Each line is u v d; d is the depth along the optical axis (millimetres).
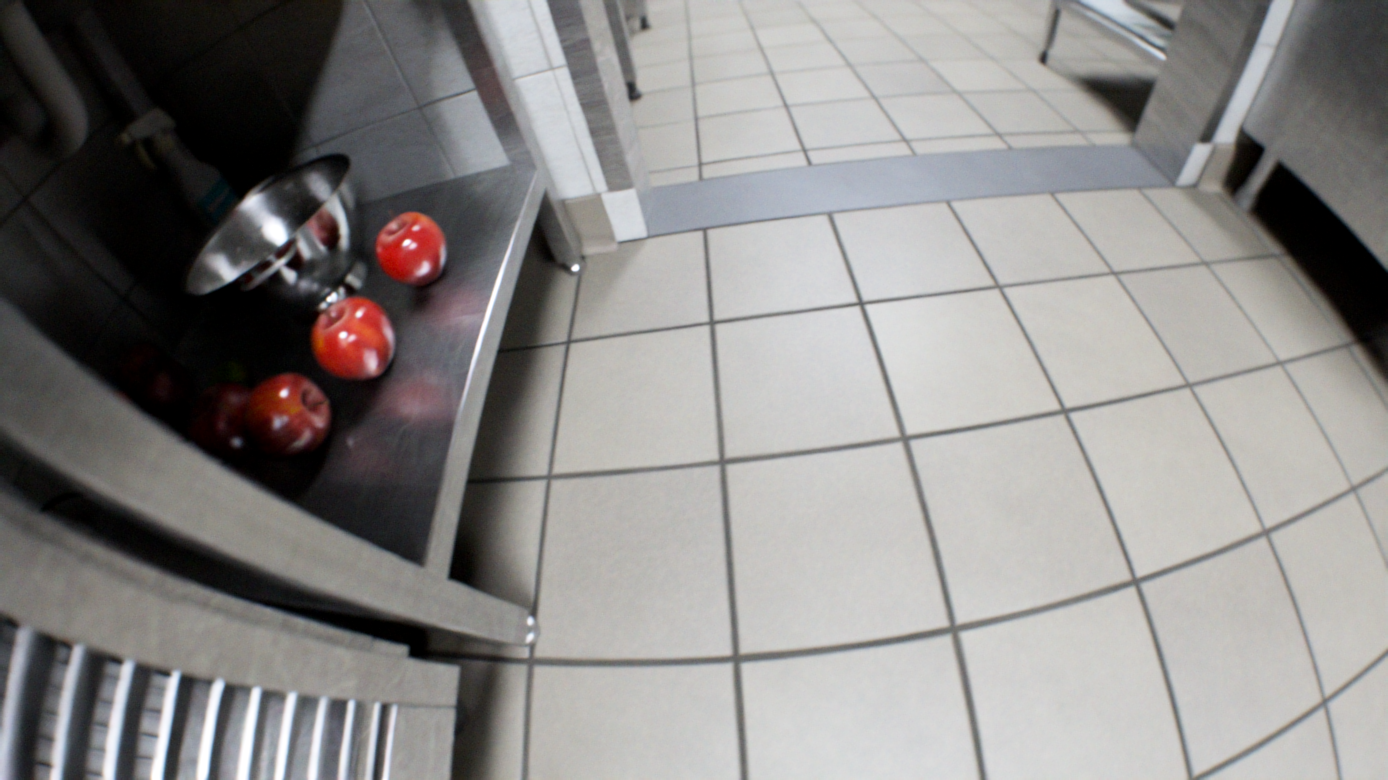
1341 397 404
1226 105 565
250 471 370
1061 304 591
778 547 467
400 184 679
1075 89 967
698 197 849
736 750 356
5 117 183
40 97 188
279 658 169
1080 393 508
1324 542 318
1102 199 710
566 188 715
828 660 393
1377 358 413
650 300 707
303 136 589
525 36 531
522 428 601
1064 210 707
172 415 416
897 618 405
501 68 510
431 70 549
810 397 568
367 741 245
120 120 439
